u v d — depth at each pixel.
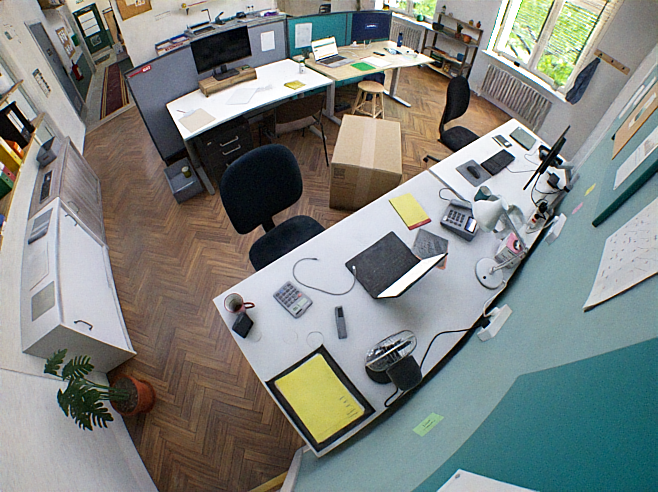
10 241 1.037
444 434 0.453
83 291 1.331
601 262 0.404
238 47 1.924
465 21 3.038
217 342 1.706
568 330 0.370
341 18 2.409
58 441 0.710
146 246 2.101
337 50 2.649
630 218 0.375
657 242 0.231
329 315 1.096
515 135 1.846
